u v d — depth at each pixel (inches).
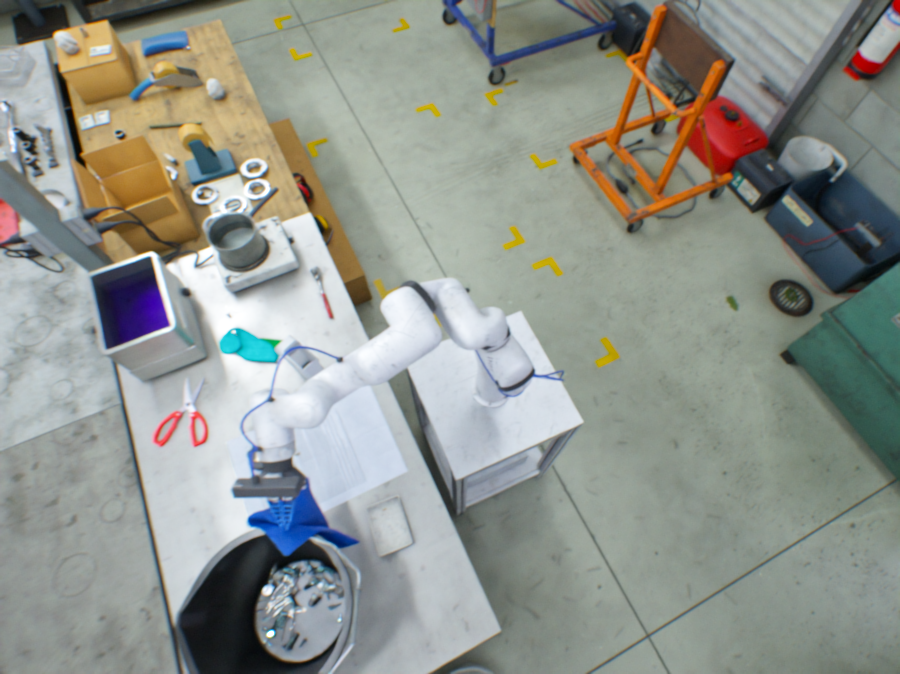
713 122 119.16
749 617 80.93
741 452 92.68
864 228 98.76
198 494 53.90
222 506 53.41
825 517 87.89
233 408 58.12
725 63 84.24
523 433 60.66
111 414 57.57
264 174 78.80
